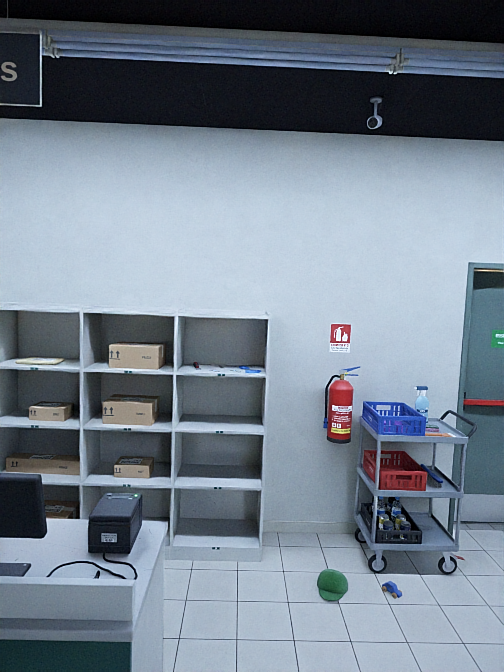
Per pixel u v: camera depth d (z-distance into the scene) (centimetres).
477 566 312.0
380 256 331.5
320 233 329.1
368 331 336.1
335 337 335.8
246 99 271.5
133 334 331.3
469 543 341.4
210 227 327.0
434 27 192.4
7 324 314.3
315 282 332.1
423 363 339.2
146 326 330.9
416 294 334.5
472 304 356.0
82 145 320.1
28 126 318.2
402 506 332.2
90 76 248.9
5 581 120.6
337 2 178.4
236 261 329.6
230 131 321.4
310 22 192.2
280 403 339.5
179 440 324.3
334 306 334.0
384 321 335.7
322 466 344.5
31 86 133.3
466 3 176.0
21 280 327.5
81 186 322.6
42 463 312.0
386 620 256.4
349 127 309.9
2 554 149.6
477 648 237.9
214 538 316.9
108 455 338.8
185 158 322.4
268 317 293.4
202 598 269.3
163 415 330.7
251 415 338.4
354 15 186.4
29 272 327.1
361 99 265.3
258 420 326.9
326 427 327.5
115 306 329.2
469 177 327.8
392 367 338.9
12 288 327.9
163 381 334.8
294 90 257.1
